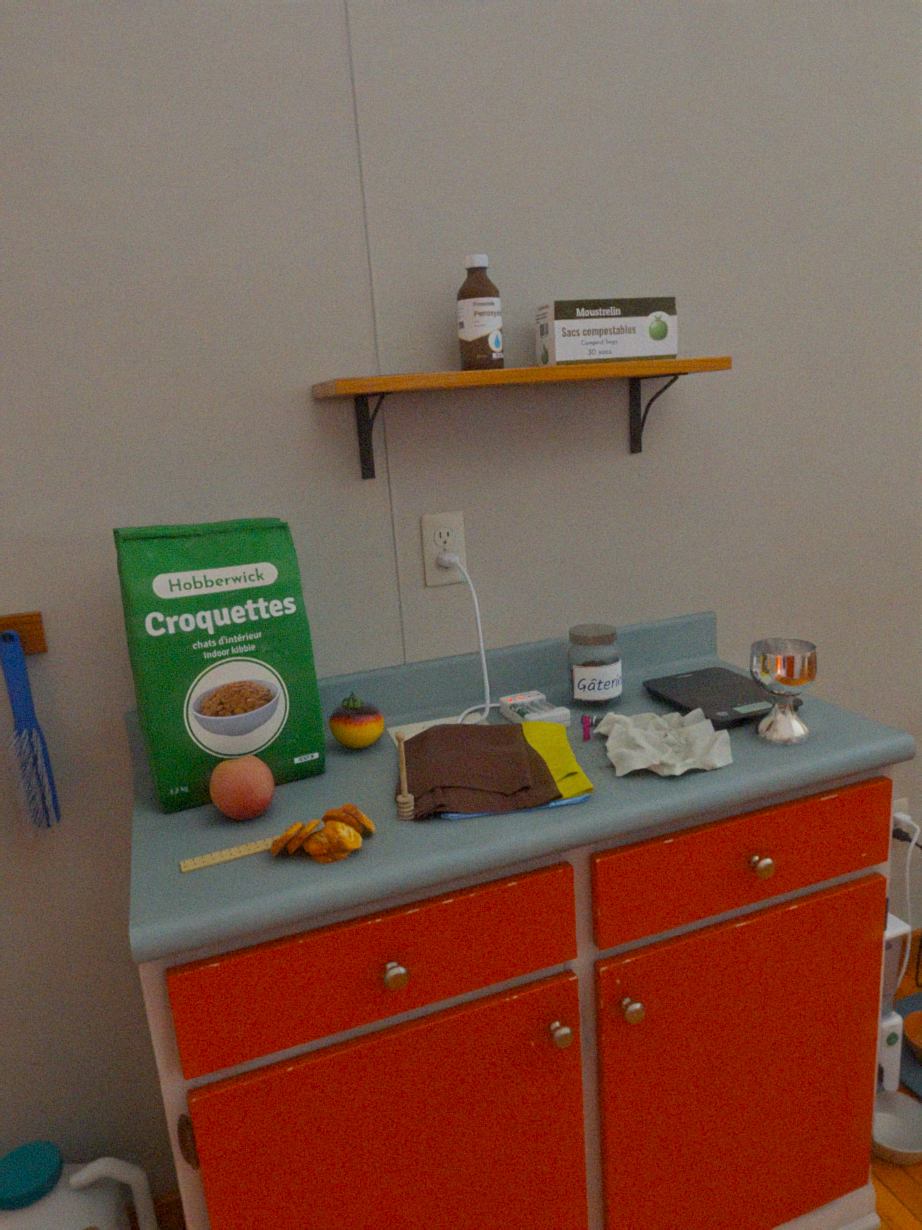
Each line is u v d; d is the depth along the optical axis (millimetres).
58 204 1047
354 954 911
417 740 1165
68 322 1077
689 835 1042
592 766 1114
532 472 1345
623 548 1432
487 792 1039
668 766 1075
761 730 1157
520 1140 1048
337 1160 959
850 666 1669
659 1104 1119
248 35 1081
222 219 1115
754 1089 1178
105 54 1032
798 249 1431
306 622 1104
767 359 1455
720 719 1189
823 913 1153
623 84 1266
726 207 1368
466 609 1354
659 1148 1136
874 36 1398
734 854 1074
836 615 1629
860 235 1469
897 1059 1561
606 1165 1111
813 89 1379
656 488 1430
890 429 1581
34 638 1126
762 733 1153
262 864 927
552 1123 1060
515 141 1227
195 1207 929
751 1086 1174
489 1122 1024
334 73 1125
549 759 1101
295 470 1215
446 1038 976
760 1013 1151
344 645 1295
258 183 1121
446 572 1323
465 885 965
